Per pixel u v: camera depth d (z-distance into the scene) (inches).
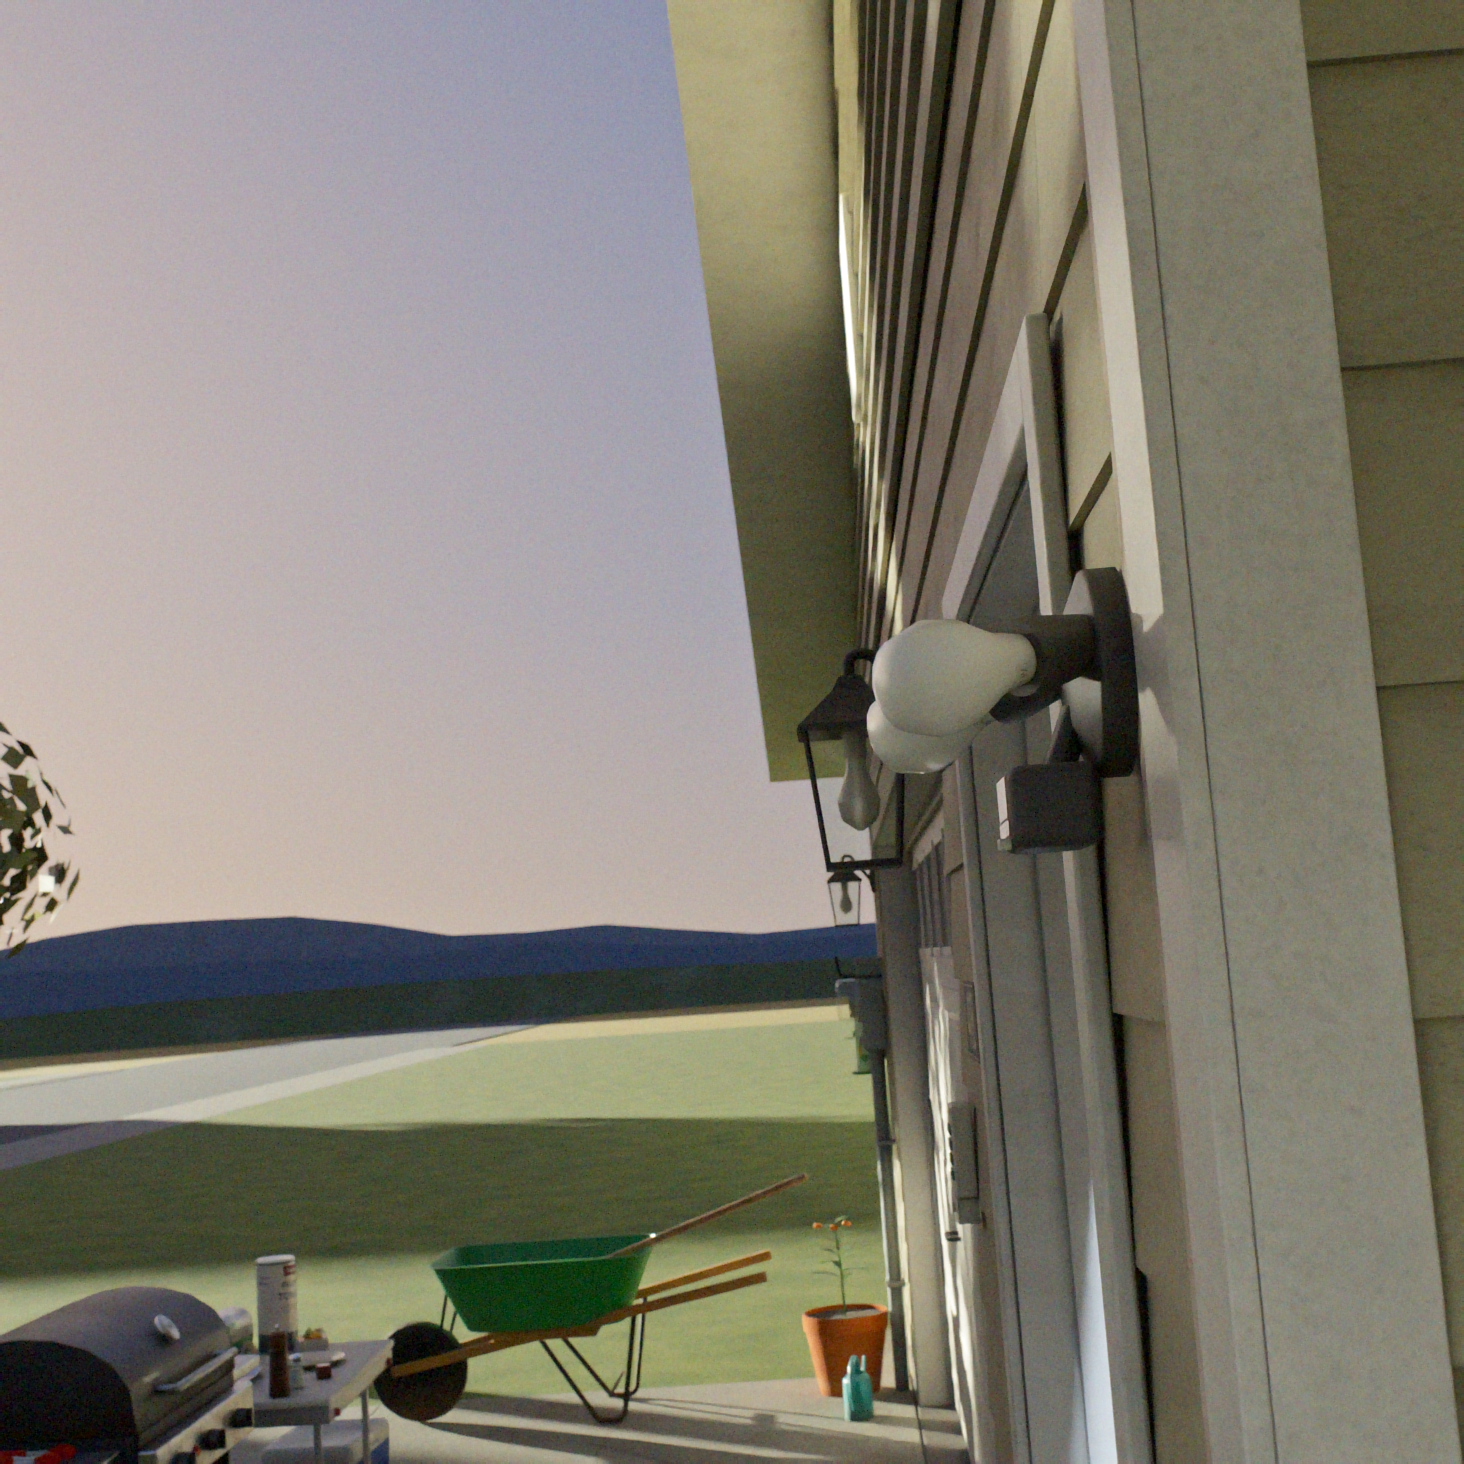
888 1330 359.44
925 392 101.86
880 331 143.83
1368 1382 34.50
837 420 259.00
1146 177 37.43
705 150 214.94
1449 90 37.80
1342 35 37.78
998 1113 86.15
